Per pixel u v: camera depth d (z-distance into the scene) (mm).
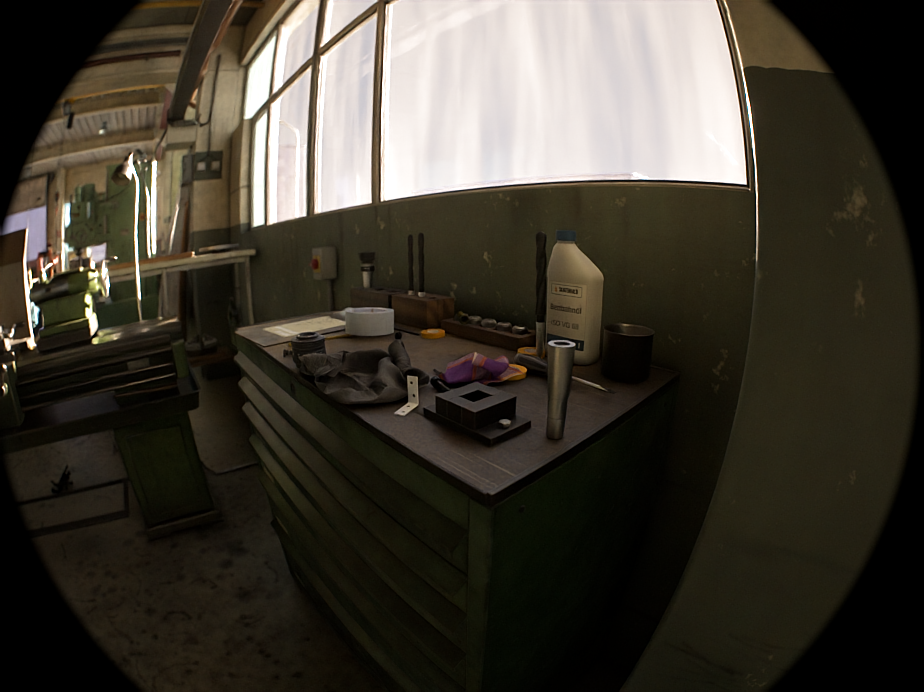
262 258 2481
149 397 1305
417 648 591
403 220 1266
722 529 353
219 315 3297
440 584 428
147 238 4396
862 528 217
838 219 224
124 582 1022
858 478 228
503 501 377
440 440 474
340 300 1681
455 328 951
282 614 1104
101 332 1348
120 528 1318
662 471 761
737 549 337
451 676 521
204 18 1225
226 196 3105
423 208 1184
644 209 703
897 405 194
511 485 380
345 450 575
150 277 4531
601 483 522
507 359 713
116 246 4094
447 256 1144
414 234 1237
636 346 624
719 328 634
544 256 710
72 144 8199
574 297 711
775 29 203
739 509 337
